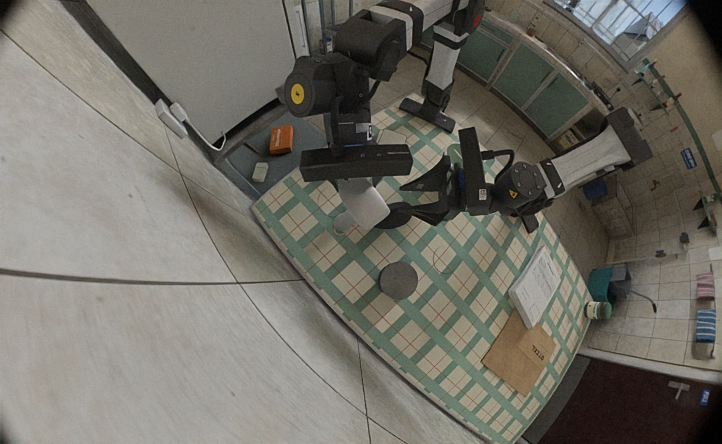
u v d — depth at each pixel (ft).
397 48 0.529
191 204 0.632
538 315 1.208
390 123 1.785
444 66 1.038
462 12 0.554
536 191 0.611
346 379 0.630
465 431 1.003
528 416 0.997
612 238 3.796
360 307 1.369
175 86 0.801
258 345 0.413
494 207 0.865
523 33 2.837
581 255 3.822
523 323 1.281
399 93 5.090
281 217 1.534
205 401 0.173
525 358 1.187
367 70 0.605
